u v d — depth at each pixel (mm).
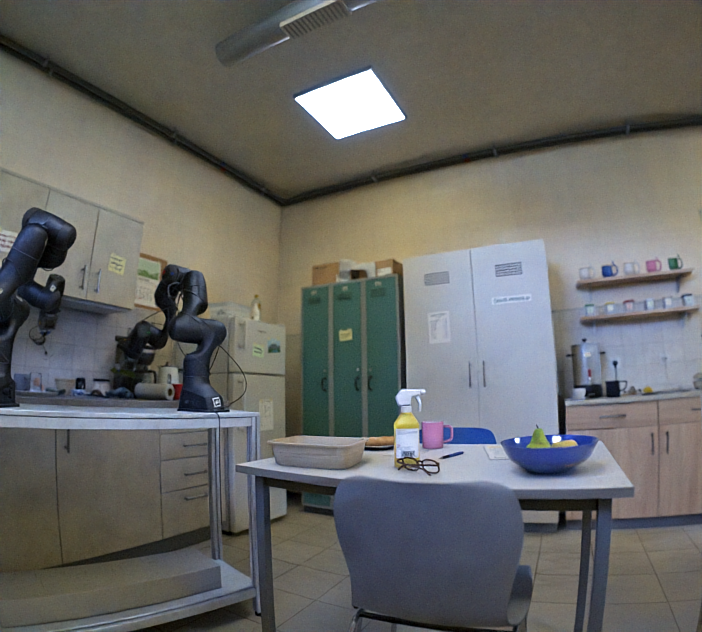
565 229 2915
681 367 2373
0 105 1735
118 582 1158
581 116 2696
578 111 2643
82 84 2114
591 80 2297
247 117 2814
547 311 2442
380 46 2168
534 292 2499
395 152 3351
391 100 2633
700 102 2276
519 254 2581
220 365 2611
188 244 3087
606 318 2576
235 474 2436
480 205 3268
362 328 3036
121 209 2543
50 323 1584
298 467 1119
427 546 703
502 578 666
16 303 1133
